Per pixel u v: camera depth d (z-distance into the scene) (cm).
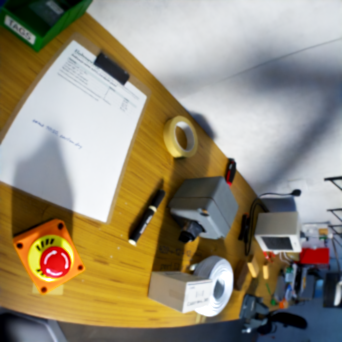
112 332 98.8
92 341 88.1
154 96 47.4
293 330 242.6
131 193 39.0
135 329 111.1
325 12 22.5
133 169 40.1
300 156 58.7
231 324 203.9
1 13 19.0
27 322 51.1
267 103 46.0
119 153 37.7
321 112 41.7
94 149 33.8
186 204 41.5
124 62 41.4
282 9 25.6
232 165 68.5
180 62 43.1
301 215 98.2
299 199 83.4
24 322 50.2
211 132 62.5
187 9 31.2
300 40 29.3
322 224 101.7
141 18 34.8
